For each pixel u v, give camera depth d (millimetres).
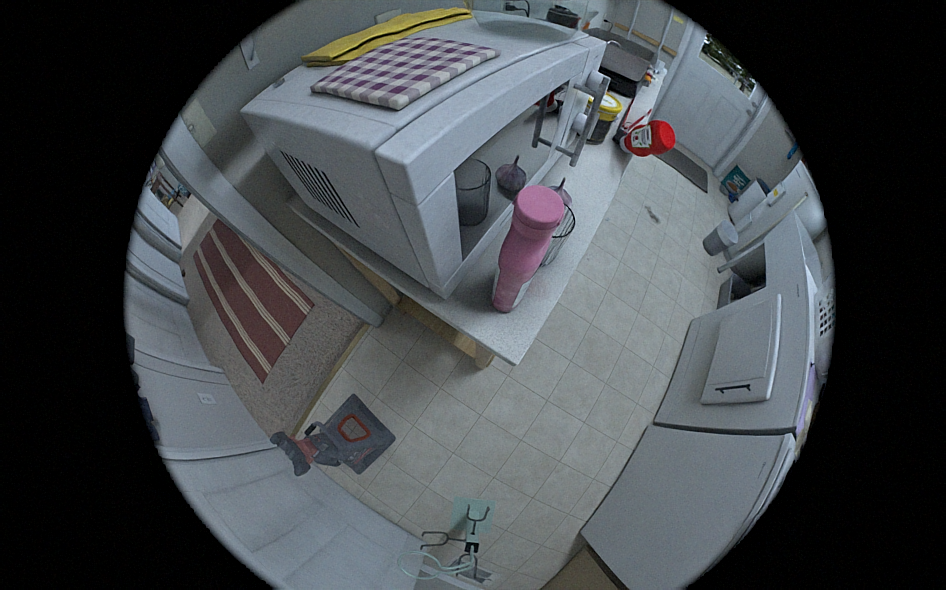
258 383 1159
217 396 933
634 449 1098
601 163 493
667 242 1488
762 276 1330
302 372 1200
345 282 861
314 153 188
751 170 1381
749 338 704
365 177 176
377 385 1195
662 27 861
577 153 378
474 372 1227
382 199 195
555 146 392
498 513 1007
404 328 1286
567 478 1063
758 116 862
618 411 1166
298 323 1273
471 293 394
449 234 250
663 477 761
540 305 390
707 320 1127
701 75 1081
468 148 180
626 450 1099
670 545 442
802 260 539
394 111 150
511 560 907
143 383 358
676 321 1317
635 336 1289
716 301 1364
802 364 359
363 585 449
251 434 958
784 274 689
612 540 712
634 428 1135
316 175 239
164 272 1064
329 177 221
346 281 863
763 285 1152
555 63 191
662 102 1648
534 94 205
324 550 526
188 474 297
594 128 468
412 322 1297
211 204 293
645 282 1390
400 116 147
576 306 1336
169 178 1470
